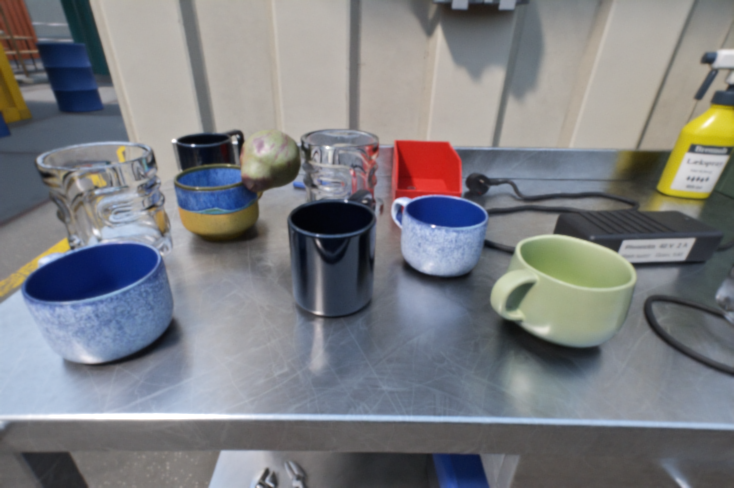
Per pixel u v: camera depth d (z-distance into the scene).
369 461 0.915
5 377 0.297
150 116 0.708
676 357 0.331
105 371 0.303
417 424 0.272
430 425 0.272
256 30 0.656
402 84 0.698
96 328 0.284
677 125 0.736
